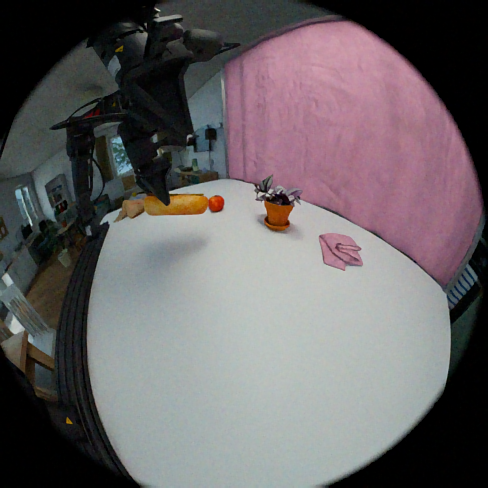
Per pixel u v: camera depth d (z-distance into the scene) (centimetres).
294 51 19.7
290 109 46.6
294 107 44.2
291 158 62.1
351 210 46.5
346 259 28.3
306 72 26.1
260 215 51.5
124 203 57.7
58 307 80.9
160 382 12.7
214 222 48.5
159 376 13.4
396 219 29.5
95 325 17.8
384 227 35.9
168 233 44.4
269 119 58.2
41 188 144.6
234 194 73.6
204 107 207.9
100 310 20.8
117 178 333.5
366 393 7.1
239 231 43.0
